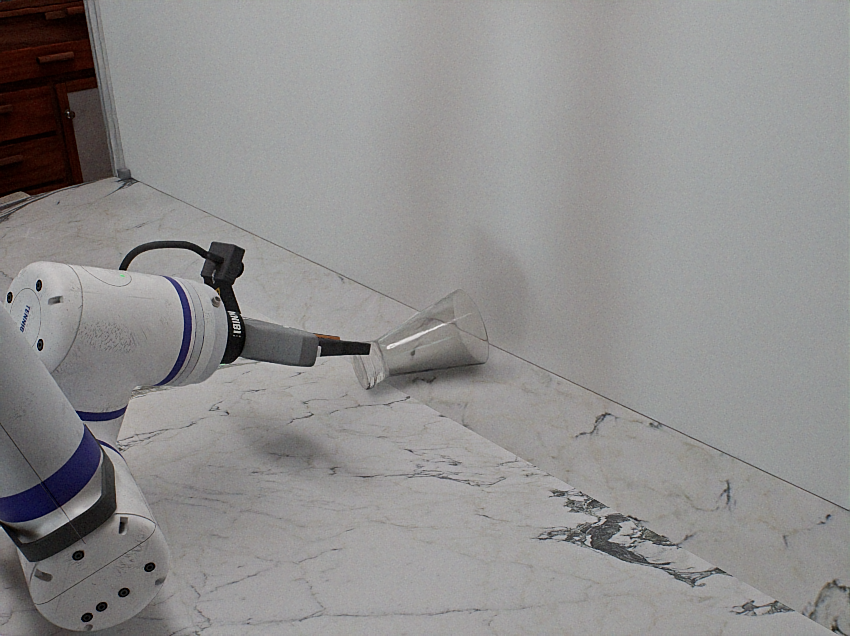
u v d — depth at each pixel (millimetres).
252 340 931
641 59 934
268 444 1042
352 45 1252
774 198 875
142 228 1630
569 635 786
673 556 867
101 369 812
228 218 1639
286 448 1035
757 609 806
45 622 813
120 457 812
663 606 812
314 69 1328
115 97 1816
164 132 1714
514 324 1188
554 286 1116
